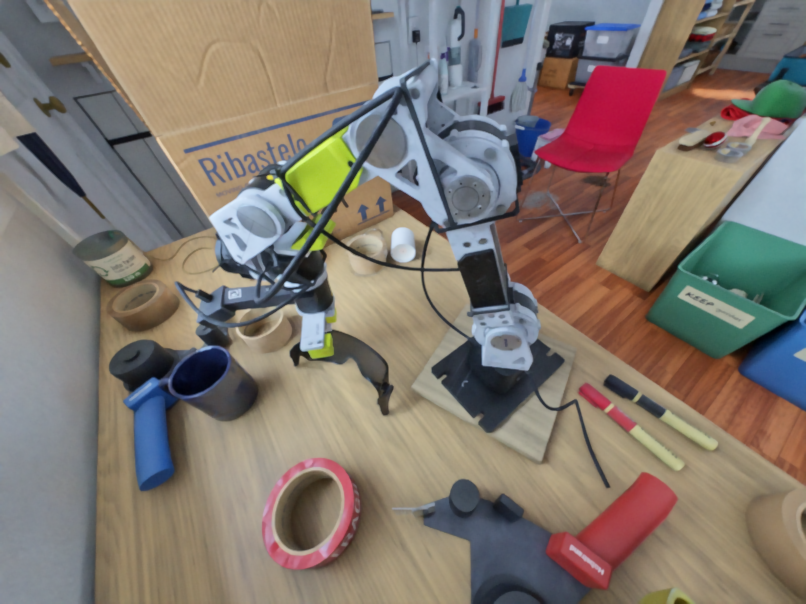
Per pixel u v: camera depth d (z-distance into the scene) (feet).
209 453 1.390
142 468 1.228
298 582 1.069
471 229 0.846
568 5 12.880
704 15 9.928
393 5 5.408
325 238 1.043
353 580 1.063
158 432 1.341
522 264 5.705
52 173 2.506
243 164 1.738
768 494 1.133
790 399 3.644
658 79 4.998
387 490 1.245
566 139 6.039
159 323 1.961
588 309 4.864
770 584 0.994
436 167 0.729
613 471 1.241
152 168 4.721
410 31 5.731
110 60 1.229
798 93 4.075
